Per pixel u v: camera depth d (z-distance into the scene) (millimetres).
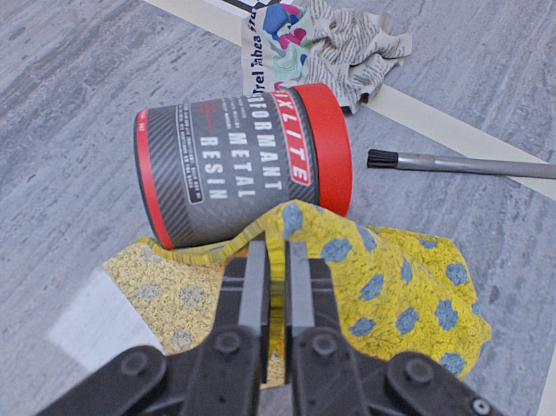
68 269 209
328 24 252
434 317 175
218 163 159
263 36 271
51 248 214
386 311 168
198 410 65
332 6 302
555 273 220
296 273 100
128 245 216
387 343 173
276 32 282
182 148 158
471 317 177
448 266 205
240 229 178
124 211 224
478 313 196
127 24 285
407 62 282
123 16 289
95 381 70
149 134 160
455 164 236
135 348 77
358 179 240
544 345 203
